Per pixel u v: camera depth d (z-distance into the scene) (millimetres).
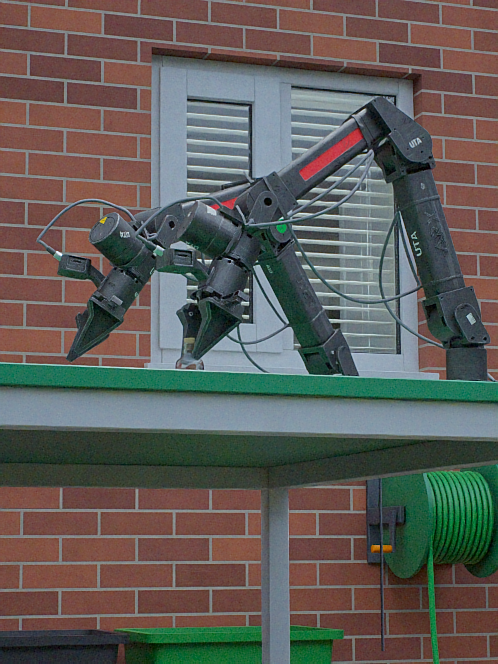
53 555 4588
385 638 4876
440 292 2369
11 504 4569
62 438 2395
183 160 4932
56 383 1701
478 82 5242
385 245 2461
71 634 4491
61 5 4821
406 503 4674
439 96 5189
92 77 4821
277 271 2753
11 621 4525
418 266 2405
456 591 4972
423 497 4565
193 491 4746
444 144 5171
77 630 4499
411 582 4928
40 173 4729
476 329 2362
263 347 4933
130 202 4806
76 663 4131
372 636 4863
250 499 4799
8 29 4758
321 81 5134
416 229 2381
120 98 4840
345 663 4824
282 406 1800
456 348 2374
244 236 2277
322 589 4833
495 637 4993
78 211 4750
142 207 4816
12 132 4719
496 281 5164
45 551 4582
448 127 5184
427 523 4533
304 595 4812
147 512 4693
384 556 4810
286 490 3137
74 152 4771
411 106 5225
